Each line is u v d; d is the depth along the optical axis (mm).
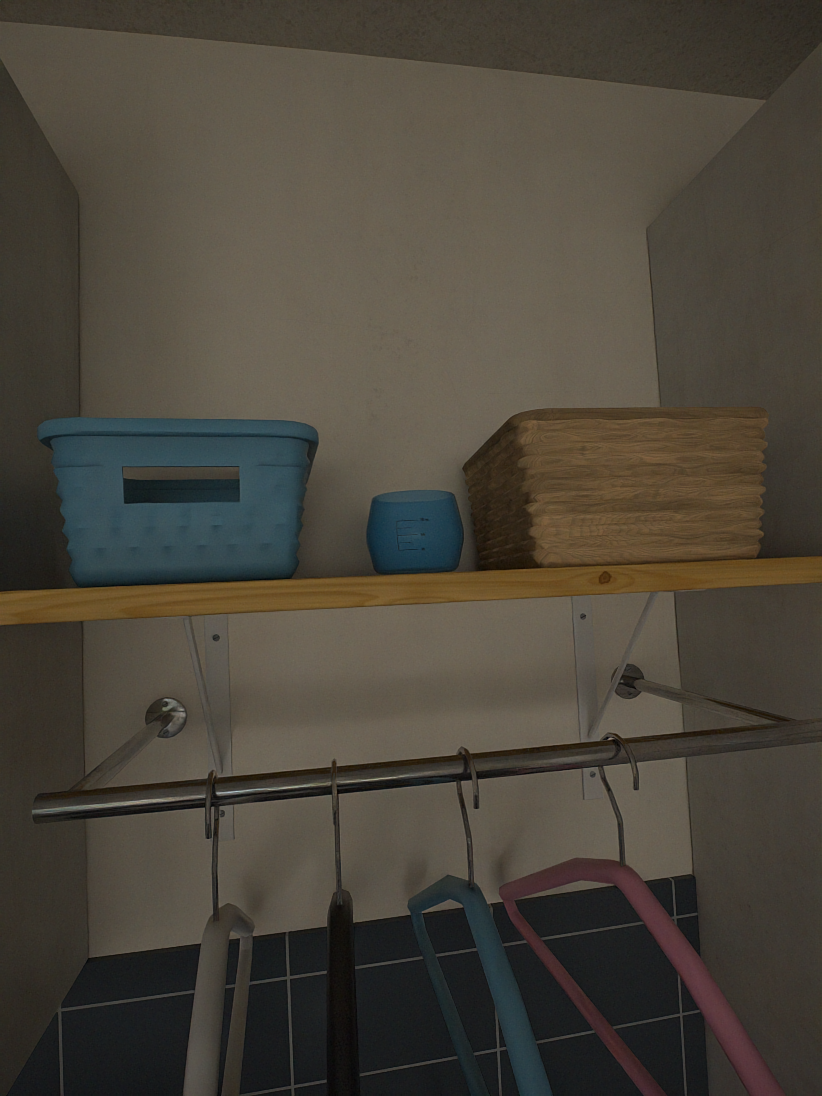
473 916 361
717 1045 640
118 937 573
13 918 429
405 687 636
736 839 603
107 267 614
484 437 670
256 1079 577
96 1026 557
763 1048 572
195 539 391
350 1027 299
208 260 632
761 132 536
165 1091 563
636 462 441
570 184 711
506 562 517
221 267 634
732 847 610
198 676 502
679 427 444
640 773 674
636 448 439
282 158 654
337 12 626
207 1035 292
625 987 646
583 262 706
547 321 693
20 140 482
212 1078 278
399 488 650
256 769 605
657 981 652
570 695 667
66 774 533
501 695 653
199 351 624
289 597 357
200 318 627
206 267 632
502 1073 617
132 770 586
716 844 634
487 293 683
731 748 413
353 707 626
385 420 653
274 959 588
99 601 339
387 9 625
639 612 687
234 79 651
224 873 593
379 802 623
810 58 481
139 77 633
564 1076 628
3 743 426
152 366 615
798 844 525
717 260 601
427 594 371
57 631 527
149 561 385
